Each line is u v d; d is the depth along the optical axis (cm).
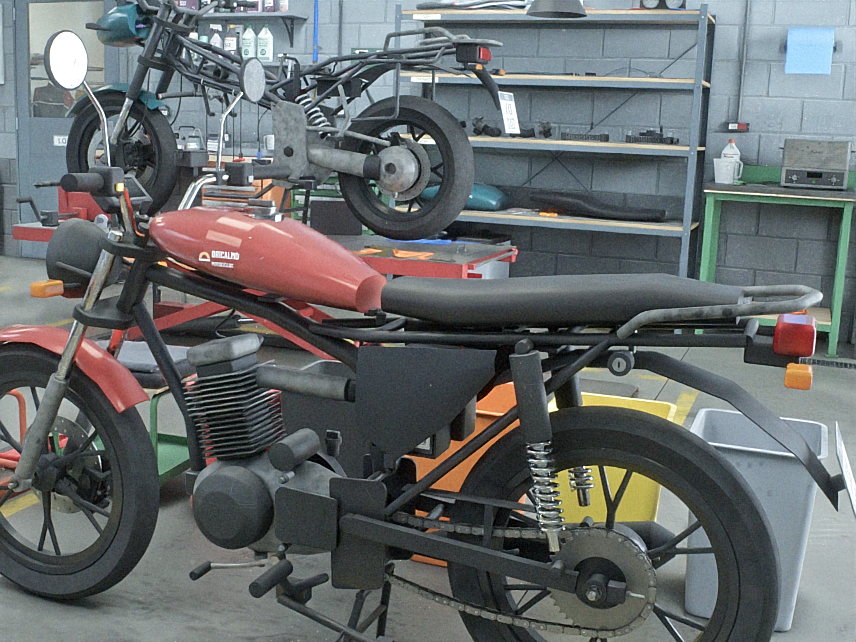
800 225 579.2
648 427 174.1
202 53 455.1
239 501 198.3
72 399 222.7
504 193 622.3
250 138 700.7
